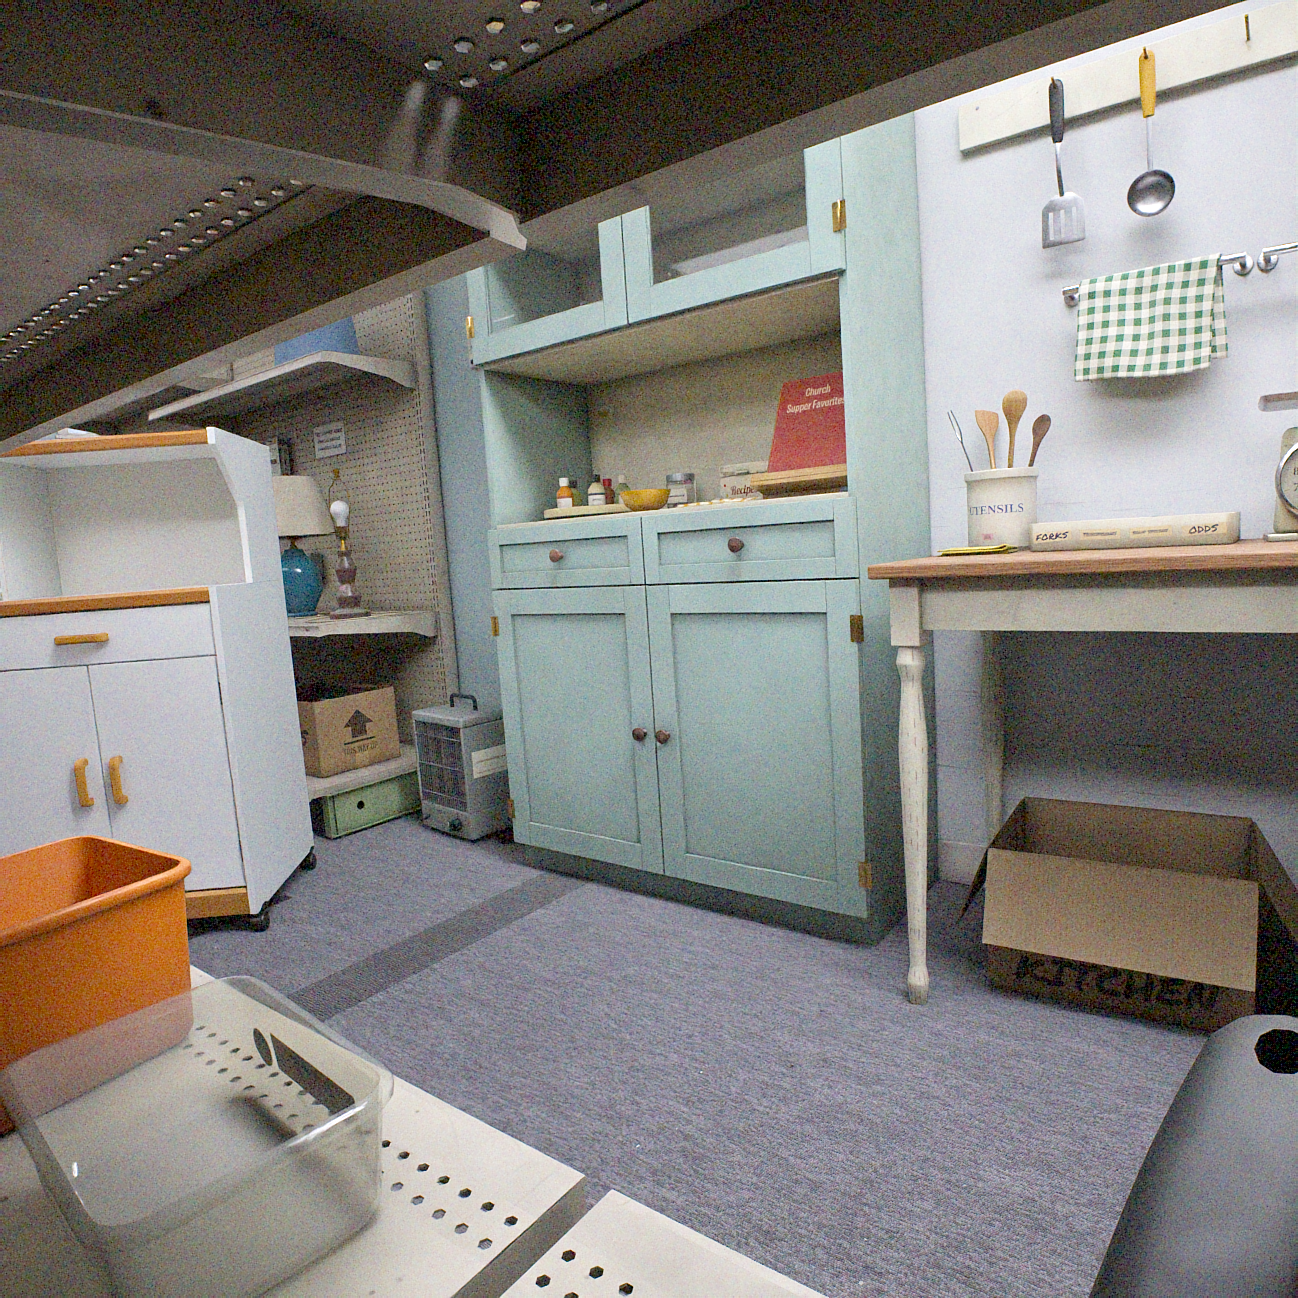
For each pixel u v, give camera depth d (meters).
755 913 1.841
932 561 1.356
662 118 0.235
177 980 0.430
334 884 2.189
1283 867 1.482
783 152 0.230
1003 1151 1.091
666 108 0.234
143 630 1.815
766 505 1.651
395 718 2.850
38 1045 0.374
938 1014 1.422
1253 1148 0.147
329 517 2.954
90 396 0.486
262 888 1.944
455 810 2.463
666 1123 1.195
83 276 0.377
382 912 1.994
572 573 1.976
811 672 1.650
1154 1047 1.282
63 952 0.382
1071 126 1.613
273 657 2.142
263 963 1.764
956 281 1.783
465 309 2.668
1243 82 1.442
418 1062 1.380
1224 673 1.587
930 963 1.594
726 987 1.560
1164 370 1.513
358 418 2.983
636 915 1.895
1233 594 1.107
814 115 0.212
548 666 2.073
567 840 2.103
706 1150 1.135
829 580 1.594
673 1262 0.283
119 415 4.006
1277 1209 0.136
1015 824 1.651
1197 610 1.135
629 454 2.331
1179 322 1.493
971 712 1.887
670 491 1.973
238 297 0.377
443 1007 1.550
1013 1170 1.056
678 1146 1.147
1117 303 1.543
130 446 1.848
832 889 1.676
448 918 1.940
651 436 2.280
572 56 0.235
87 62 0.170
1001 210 1.711
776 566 1.656
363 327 2.902
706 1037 1.403
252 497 2.074
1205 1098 0.161
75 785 1.835
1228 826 1.528
